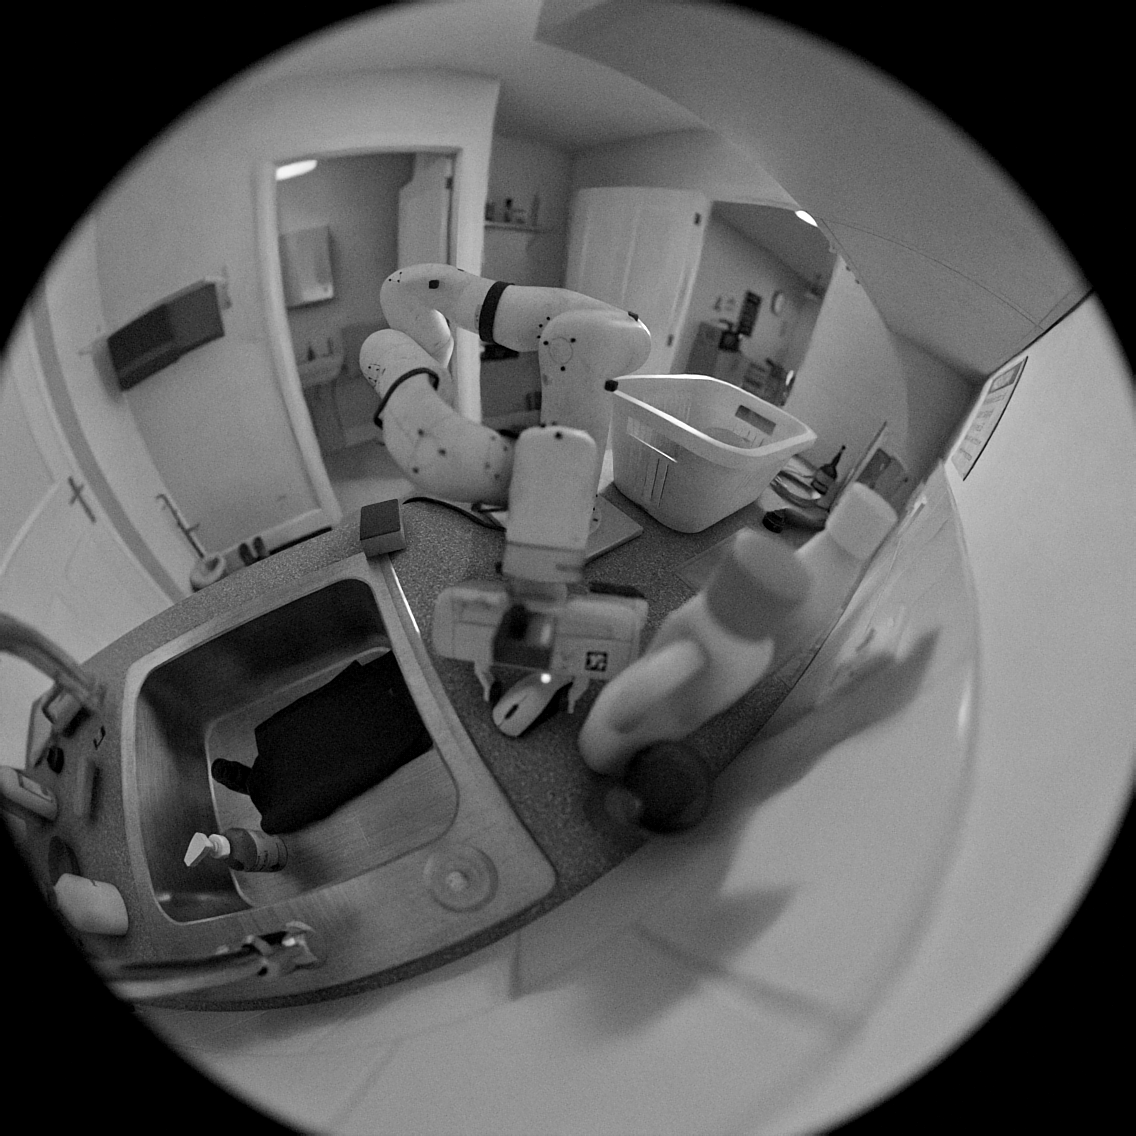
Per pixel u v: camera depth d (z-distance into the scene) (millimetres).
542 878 239
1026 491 79
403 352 322
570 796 297
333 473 2156
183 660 309
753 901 81
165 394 692
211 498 1156
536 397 2672
